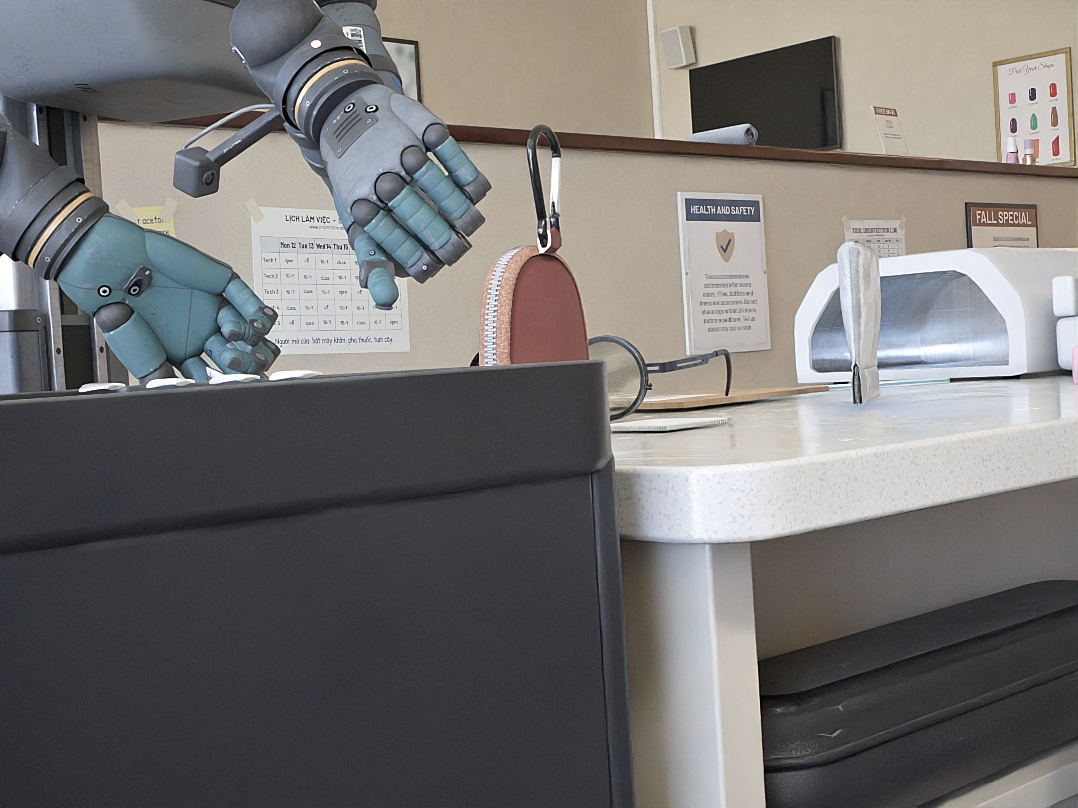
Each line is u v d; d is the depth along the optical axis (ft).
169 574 1.391
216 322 3.199
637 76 27.980
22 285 3.730
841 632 2.648
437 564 1.599
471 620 1.629
